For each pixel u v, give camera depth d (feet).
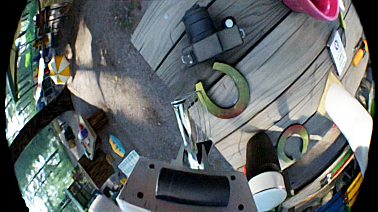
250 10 0.693
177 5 0.832
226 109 1.019
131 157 6.697
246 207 0.289
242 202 0.309
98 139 7.377
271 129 0.977
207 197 0.302
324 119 0.710
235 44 0.642
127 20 3.581
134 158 6.610
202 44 0.660
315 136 0.810
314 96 0.709
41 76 3.254
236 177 0.418
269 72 0.819
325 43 0.489
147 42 1.028
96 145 7.135
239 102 0.965
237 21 0.760
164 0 0.837
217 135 1.175
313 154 3.187
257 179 0.645
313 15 0.299
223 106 1.048
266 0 0.612
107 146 7.549
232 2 0.711
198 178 0.341
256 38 0.761
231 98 1.000
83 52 4.954
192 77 1.035
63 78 5.855
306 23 0.531
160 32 0.960
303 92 0.750
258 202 0.591
